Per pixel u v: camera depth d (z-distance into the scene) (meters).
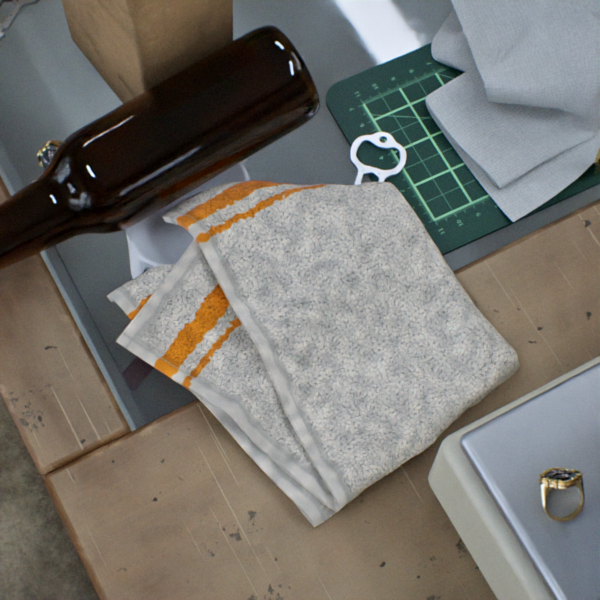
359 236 0.716
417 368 0.704
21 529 1.620
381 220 0.722
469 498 0.620
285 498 0.693
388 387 0.700
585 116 0.762
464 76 0.779
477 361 0.699
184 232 0.750
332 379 0.700
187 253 0.704
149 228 0.747
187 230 0.750
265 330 0.695
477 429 0.604
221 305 0.715
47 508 1.631
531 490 0.592
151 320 0.708
